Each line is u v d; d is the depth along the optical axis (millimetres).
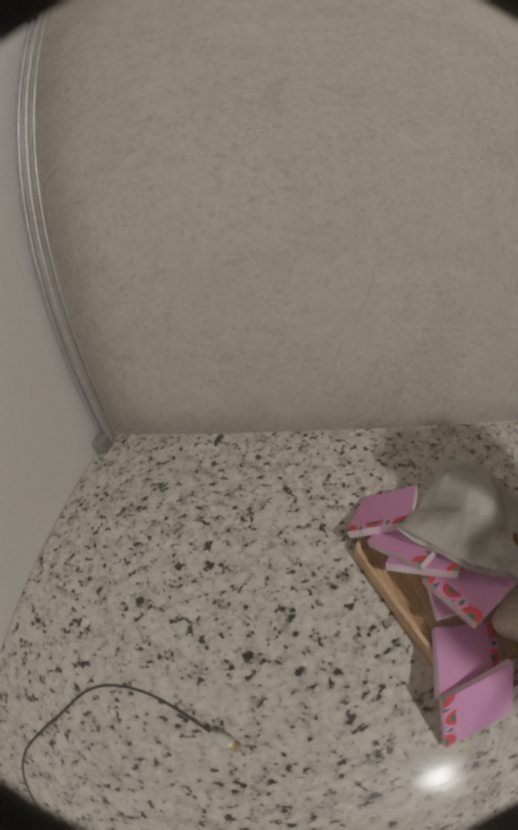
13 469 301
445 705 131
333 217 340
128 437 541
